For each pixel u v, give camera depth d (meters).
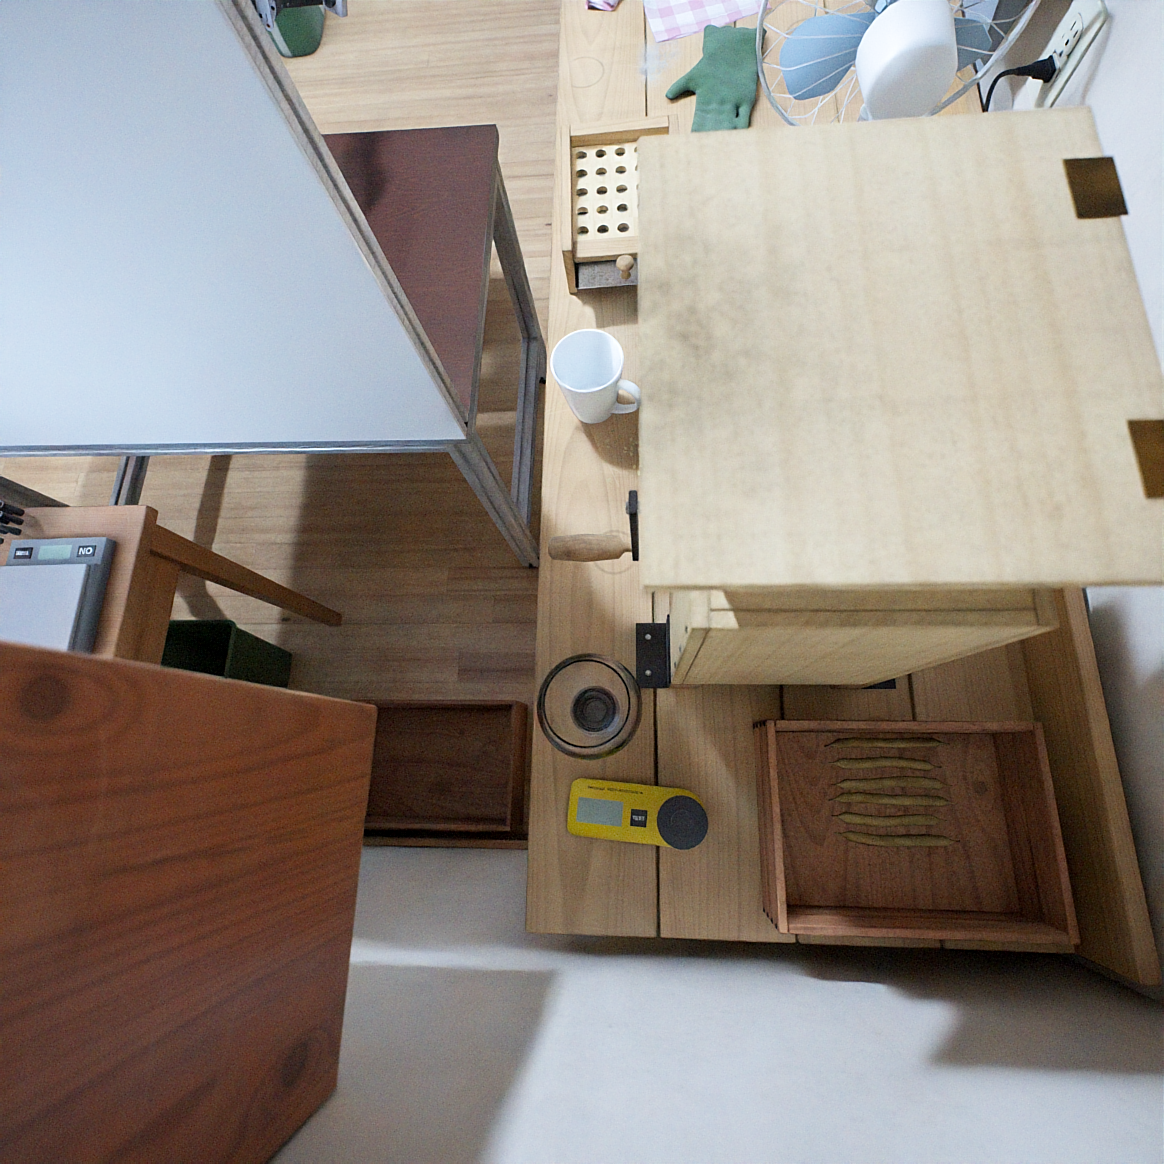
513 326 1.963
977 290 0.315
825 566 0.283
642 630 0.747
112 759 0.235
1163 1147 0.356
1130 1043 0.486
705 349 0.319
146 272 0.656
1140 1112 0.391
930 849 0.652
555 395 0.849
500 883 1.046
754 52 0.965
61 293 0.691
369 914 0.838
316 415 0.931
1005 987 0.601
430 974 0.616
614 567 0.775
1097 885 0.589
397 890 0.984
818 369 0.310
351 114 2.275
